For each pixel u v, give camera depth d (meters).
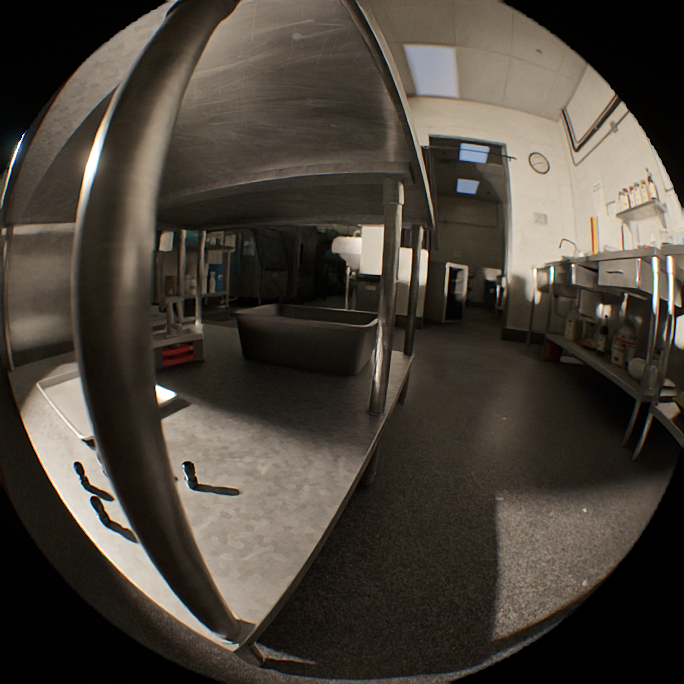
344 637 0.297
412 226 1.280
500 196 6.799
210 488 0.417
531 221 2.886
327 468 0.518
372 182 0.722
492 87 2.284
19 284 0.668
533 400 1.430
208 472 0.458
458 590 0.391
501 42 1.299
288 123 0.445
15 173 0.213
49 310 0.886
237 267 4.603
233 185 0.769
